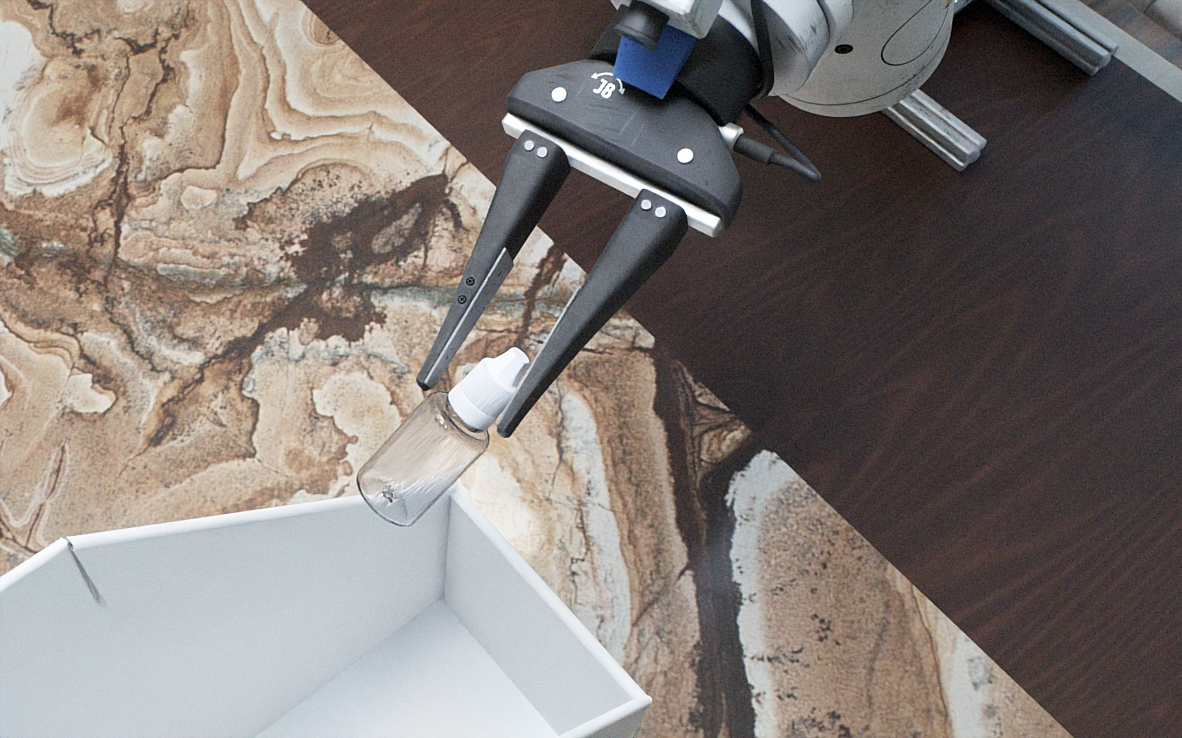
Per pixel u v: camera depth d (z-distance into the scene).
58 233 0.917
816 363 0.863
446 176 0.942
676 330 0.876
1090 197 0.932
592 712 0.666
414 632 0.767
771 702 0.748
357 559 0.649
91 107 0.976
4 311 0.884
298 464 0.826
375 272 0.900
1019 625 0.772
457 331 0.528
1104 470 0.823
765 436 0.836
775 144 0.957
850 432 0.837
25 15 1.024
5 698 0.513
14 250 0.910
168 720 0.637
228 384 0.855
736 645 0.765
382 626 0.745
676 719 0.743
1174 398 0.849
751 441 0.833
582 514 0.808
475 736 0.736
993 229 0.918
